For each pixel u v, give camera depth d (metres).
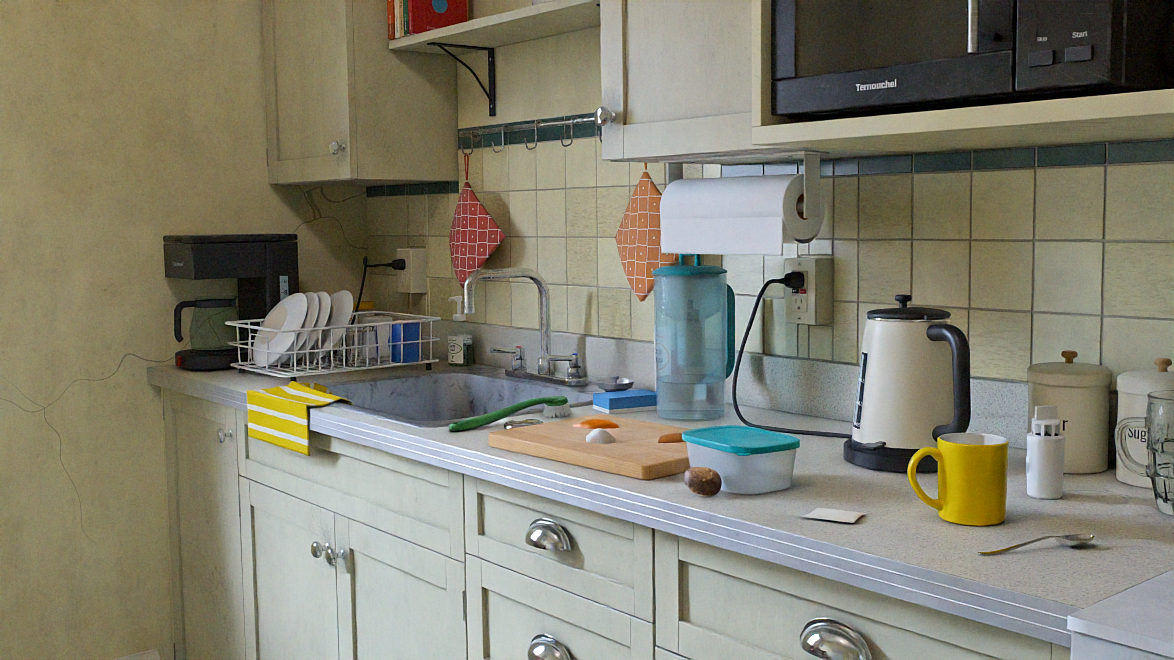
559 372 2.663
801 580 1.367
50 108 2.780
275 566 2.527
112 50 2.862
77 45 2.810
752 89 1.628
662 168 2.377
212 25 3.015
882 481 1.586
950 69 1.402
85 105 2.830
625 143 2.009
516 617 1.836
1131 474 1.540
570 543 1.716
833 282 2.069
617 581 1.638
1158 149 1.612
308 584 2.407
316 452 2.338
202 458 2.812
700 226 1.964
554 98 2.643
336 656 2.312
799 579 1.369
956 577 1.169
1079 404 1.602
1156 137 1.591
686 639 1.526
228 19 3.041
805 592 1.364
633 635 1.608
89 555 2.899
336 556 2.235
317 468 2.339
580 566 1.702
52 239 2.801
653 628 1.577
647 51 1.962
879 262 1.982
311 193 3.218
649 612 1.579
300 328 2.695
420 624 2.067
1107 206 1.673
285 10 2.987
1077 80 1.282
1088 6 1.267
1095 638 1.034
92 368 2.877
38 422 2.805
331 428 2.196
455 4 2.757
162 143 2.952
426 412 2.716
